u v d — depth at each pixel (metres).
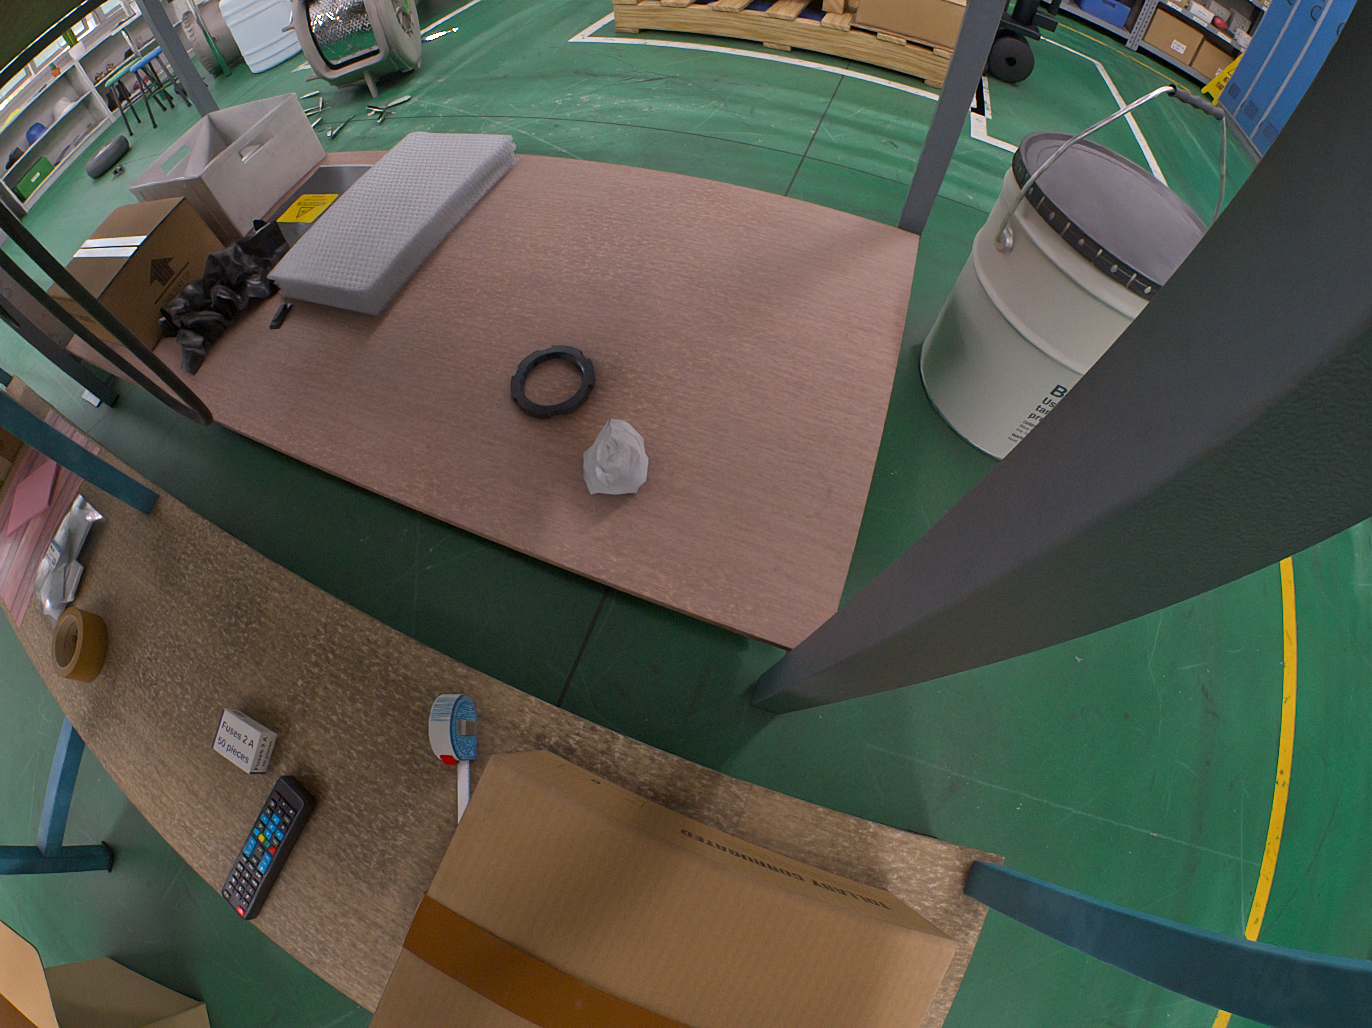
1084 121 1.285
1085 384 0.095
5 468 0.635
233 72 1.927
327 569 0.734
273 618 0.527
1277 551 0.061
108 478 0.501
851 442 0.563
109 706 0.479
